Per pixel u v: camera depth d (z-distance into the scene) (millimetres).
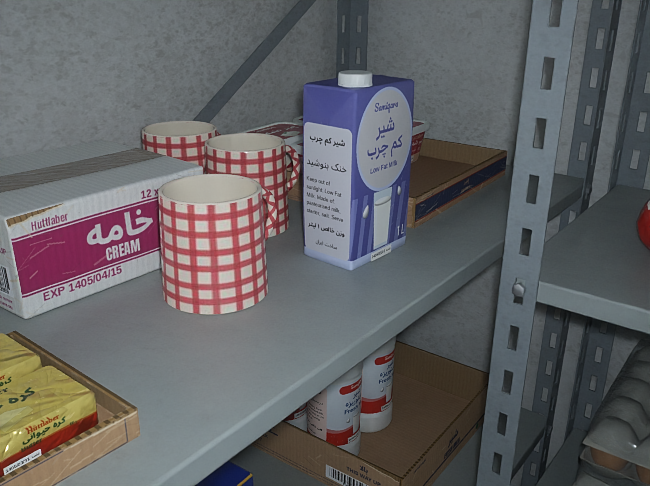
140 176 604
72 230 547
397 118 626
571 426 1051
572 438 1032
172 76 852
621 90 914
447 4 1029
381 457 975
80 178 598
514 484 1217
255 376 466
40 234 527
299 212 787
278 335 519
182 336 516
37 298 539
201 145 744
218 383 458
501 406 678
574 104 957
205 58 888
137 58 803
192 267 535
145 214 600
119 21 772
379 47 1123
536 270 611
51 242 535
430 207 764
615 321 584
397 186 654
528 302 625
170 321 538
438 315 1210
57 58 722
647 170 924
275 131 906
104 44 764
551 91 556
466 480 944
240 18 922
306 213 647
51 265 541
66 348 498
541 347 1055
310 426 949
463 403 1100
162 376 465
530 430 1049
